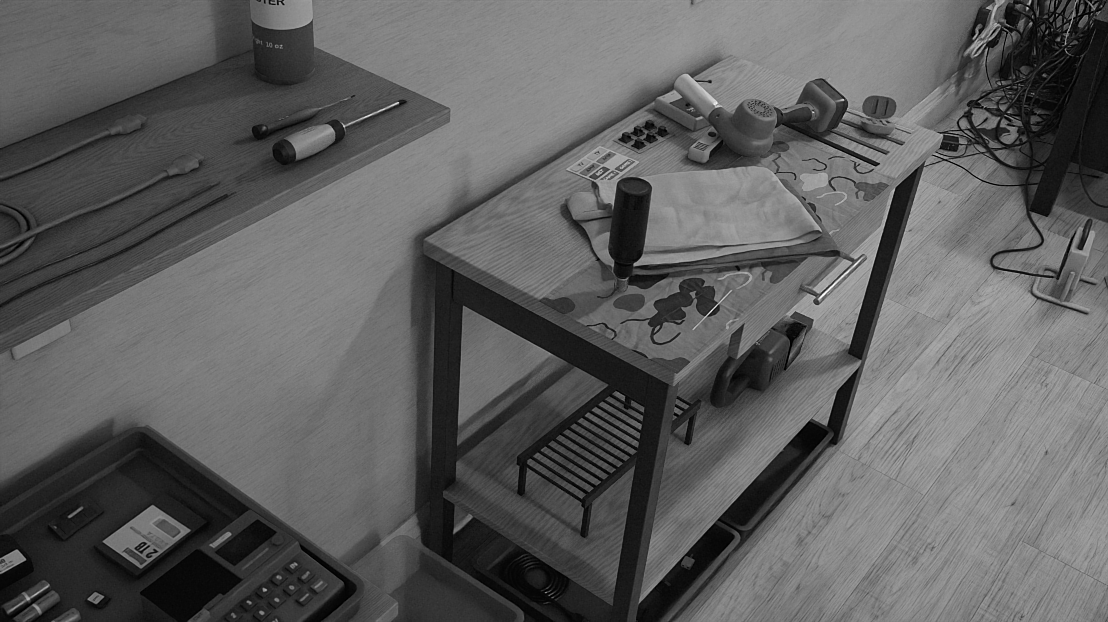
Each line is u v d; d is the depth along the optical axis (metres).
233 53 1.392
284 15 1.297
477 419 2.249
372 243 1.759
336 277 1.724
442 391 1.988
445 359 1.944
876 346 2.936
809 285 1.954
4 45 1.156
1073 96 3.277
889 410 2.752
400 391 1.991
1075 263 3.071
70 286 1.033
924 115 3.733
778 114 2.090
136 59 1.287
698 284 1.781
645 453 1.752
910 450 2.651
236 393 1.654
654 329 1.688
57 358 1.373
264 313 1.631
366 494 2.043
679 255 1.809
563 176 1.995
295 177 1.198
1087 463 2.662
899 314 3.048
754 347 2.305
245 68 1.371
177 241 1.097
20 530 1.354
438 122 1.328
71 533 1.353
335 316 1.762
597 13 1.988
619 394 2.355
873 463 2.609
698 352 1.655
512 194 1.939
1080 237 3.110
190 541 1.361
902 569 2.376
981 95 4.076
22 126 1.210
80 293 1.027
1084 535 2.488
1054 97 4.024
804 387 2.416
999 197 3.548
